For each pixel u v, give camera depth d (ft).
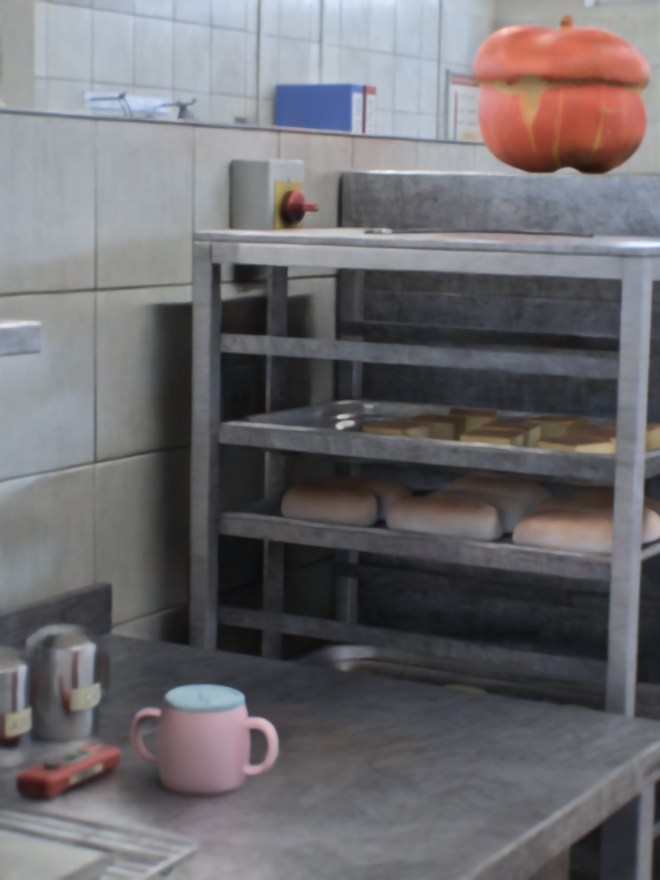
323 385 8.849
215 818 5.236
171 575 7.868
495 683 8.145
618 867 6.253
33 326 6.057
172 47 18.698
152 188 7.530
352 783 5.569
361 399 8.346
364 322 8.318
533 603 8.512
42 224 6.945
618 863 6.252
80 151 7.107
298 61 20.795
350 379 8.425
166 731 5.445
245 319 8.211
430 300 8.610
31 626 6.929
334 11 21.388
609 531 6.976
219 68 19.452
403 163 9.368
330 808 5.340
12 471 6.909
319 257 7.098
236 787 5.483
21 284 6.868
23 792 5.402
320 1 21.103
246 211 7.985
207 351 7.386
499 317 8.451
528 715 6.330
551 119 8.395
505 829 5.193
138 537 7.639
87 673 5.940
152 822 5.193
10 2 16.936
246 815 5.266
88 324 7.237
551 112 8.390
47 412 7.061
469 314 8.522
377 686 6.661
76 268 7.144
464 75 24.276
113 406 7.419
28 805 5.315
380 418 8.285
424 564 8.764
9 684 5.614
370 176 8.696
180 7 18.761
